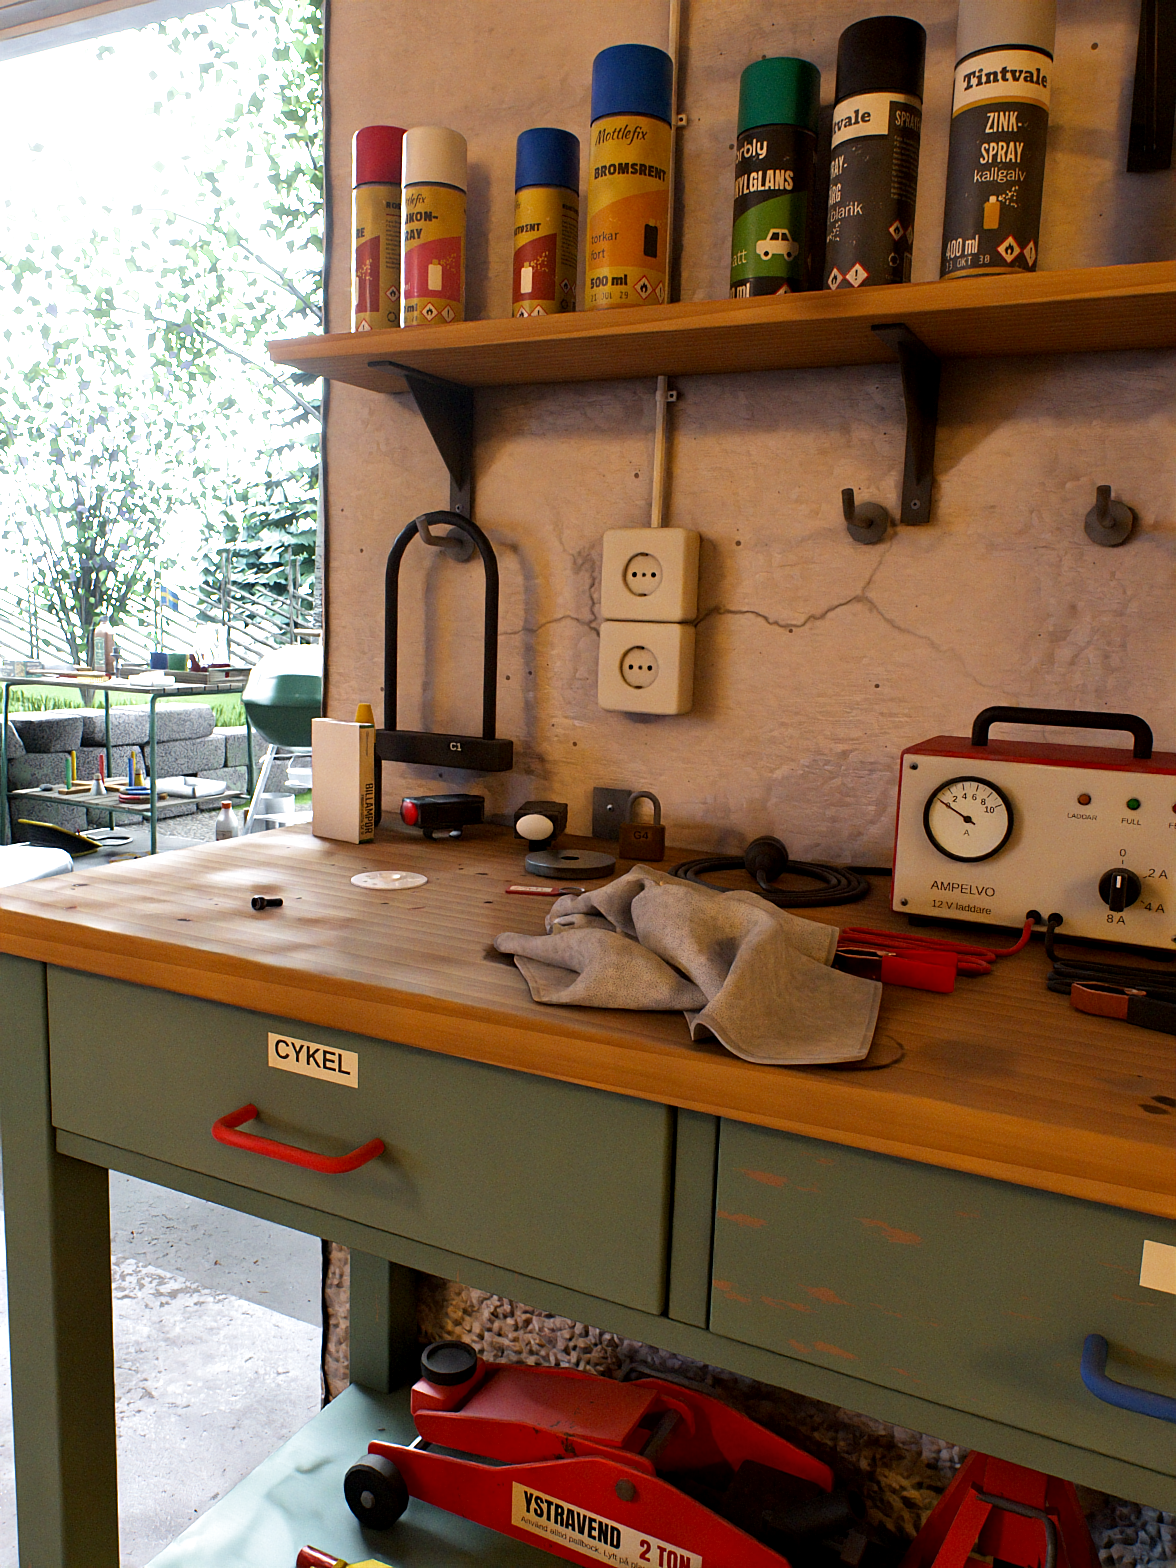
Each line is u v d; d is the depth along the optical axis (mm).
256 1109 784
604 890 769
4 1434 1542
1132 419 943
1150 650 954
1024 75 808
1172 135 900
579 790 1201
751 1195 632
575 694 1188
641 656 1118
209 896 901
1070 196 943
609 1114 665
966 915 852
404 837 1153
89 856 4939
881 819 1066
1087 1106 562
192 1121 812
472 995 693
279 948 773
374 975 724
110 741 5357
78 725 5344
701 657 1125
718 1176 640
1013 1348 579
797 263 969
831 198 914
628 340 959
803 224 967
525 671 1211
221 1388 1647
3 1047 891
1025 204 823
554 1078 678
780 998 661
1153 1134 534
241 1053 784
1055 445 969
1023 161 817
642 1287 668
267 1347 1741
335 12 1223
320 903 891
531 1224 697
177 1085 814
